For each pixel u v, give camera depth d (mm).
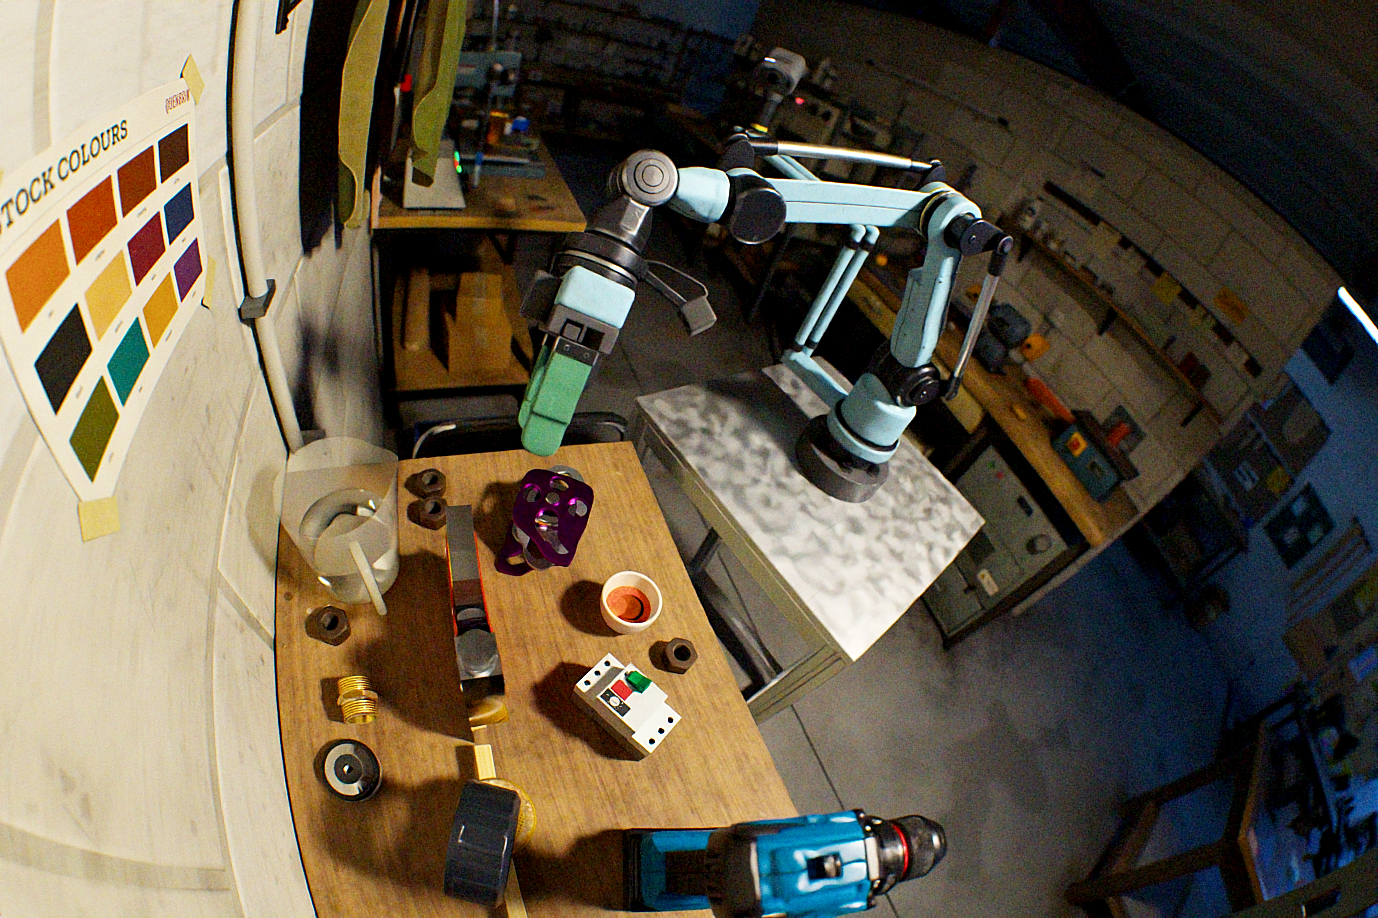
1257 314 1093
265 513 396
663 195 353
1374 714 1210
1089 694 2054
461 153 1411
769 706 762
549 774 395
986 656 2000
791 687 712
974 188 2134
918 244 2511
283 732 314
